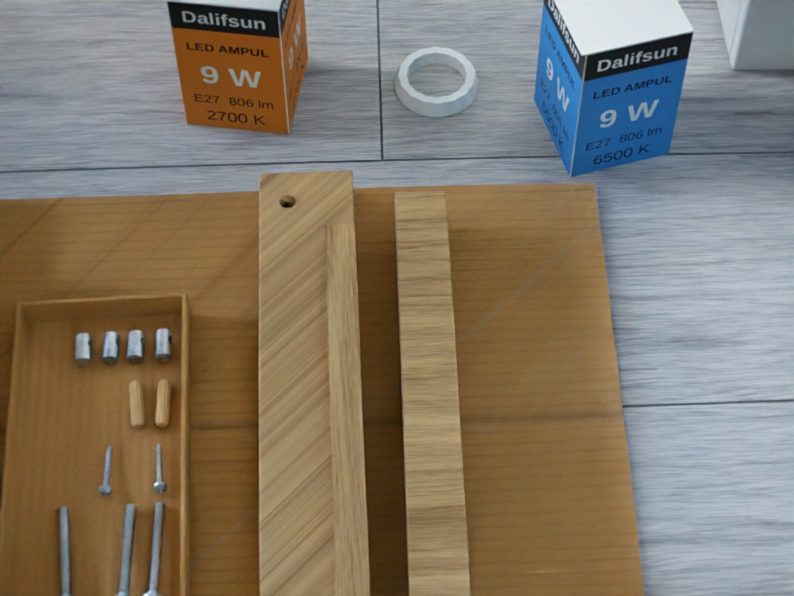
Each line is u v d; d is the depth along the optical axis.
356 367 0.912
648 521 0.909
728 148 1.065
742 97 1.091
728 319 0.988
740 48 1.084
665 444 0.938
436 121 1.076
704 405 0.953
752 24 1.064
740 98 1.090
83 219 1.024
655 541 0.902
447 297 0.947
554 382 0.956
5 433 0.934
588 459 0.927
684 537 0.904
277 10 0.971
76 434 0.931
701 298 0.996
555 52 1.011
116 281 0.996
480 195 1.034
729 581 0.888
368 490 0.915
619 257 1.014
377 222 1.022
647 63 0.975
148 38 1.119
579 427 0.939
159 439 0.929
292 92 1.060
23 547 0.889
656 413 0.950
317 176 1.015
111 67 1.104
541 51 1.041
